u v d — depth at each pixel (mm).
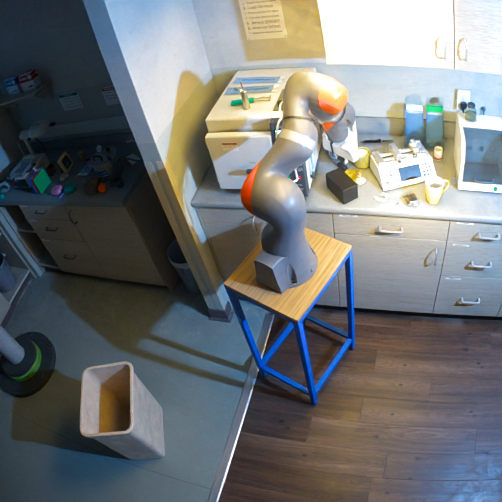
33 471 2149
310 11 1866
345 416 2156
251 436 2180
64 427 2364
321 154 2226
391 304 2379
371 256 2136
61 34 2252
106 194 2437
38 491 2046
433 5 1378
